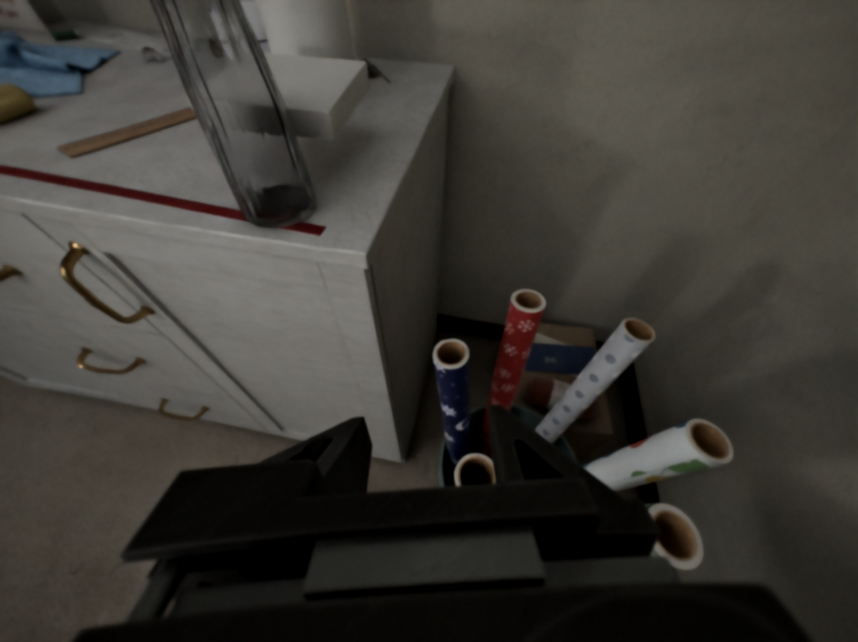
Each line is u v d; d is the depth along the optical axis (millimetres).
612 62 640
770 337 704
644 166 766
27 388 1234
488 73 688
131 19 760
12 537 974
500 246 1021
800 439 618
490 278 1134
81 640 54
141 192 399
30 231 450
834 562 550
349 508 65
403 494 66
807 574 582
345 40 508
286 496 68
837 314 597
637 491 1041
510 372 563
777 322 696
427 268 839
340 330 503
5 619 876
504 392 608
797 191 712
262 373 701
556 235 951
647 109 684
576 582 58
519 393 987
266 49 602
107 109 523
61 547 958
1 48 548
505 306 1227
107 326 648
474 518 61
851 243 599
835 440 569
